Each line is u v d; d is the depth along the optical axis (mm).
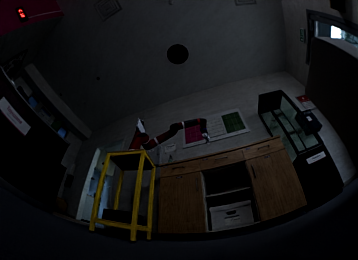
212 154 1444
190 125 1661
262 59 2443
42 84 2350
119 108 3539
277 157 1111
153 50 2406
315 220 308
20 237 77
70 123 3391
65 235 323
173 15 1856
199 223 1025
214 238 933
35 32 1001
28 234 118
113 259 244
